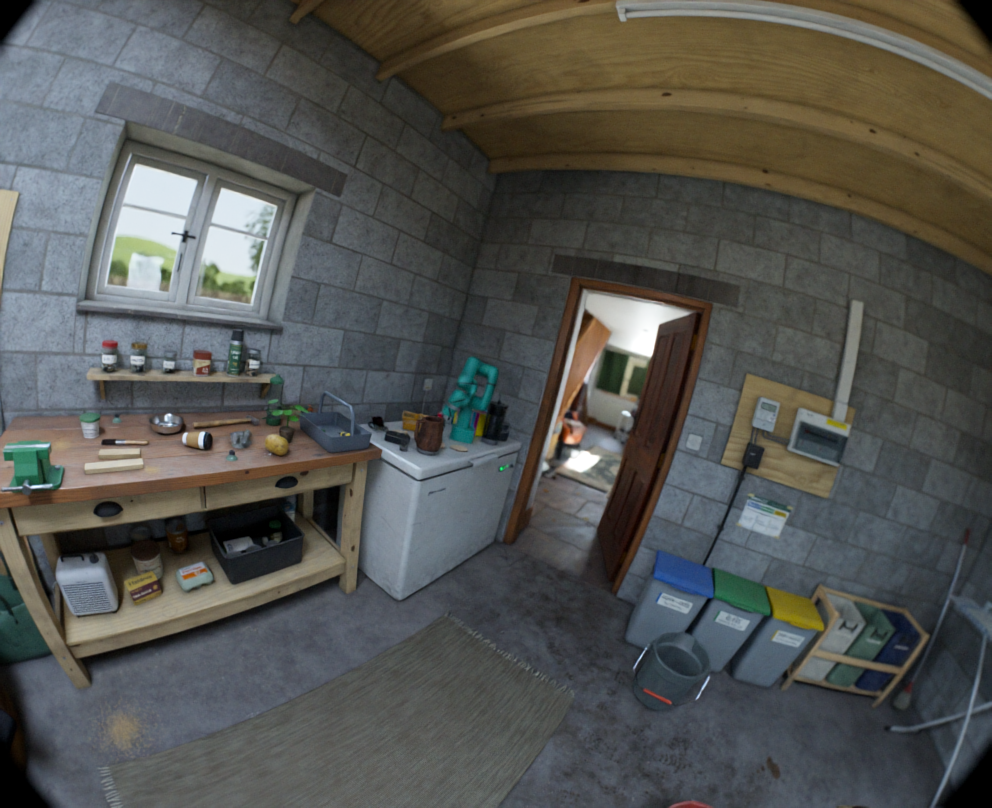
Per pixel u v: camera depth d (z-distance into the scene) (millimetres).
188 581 887
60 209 446
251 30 712
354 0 820
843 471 1317
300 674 974
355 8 873
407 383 2386
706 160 1558
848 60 432
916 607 851
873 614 1022
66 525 427
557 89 1389
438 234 2200
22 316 421
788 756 649
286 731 698
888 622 862
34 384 509
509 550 2422
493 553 2337
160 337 977
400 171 1757
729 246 1674
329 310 1696
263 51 818
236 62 758
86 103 342
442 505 1696
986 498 619
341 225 1581
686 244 1816
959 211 538
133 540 852
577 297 2256
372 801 553
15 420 424
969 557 640
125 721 358
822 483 1376
